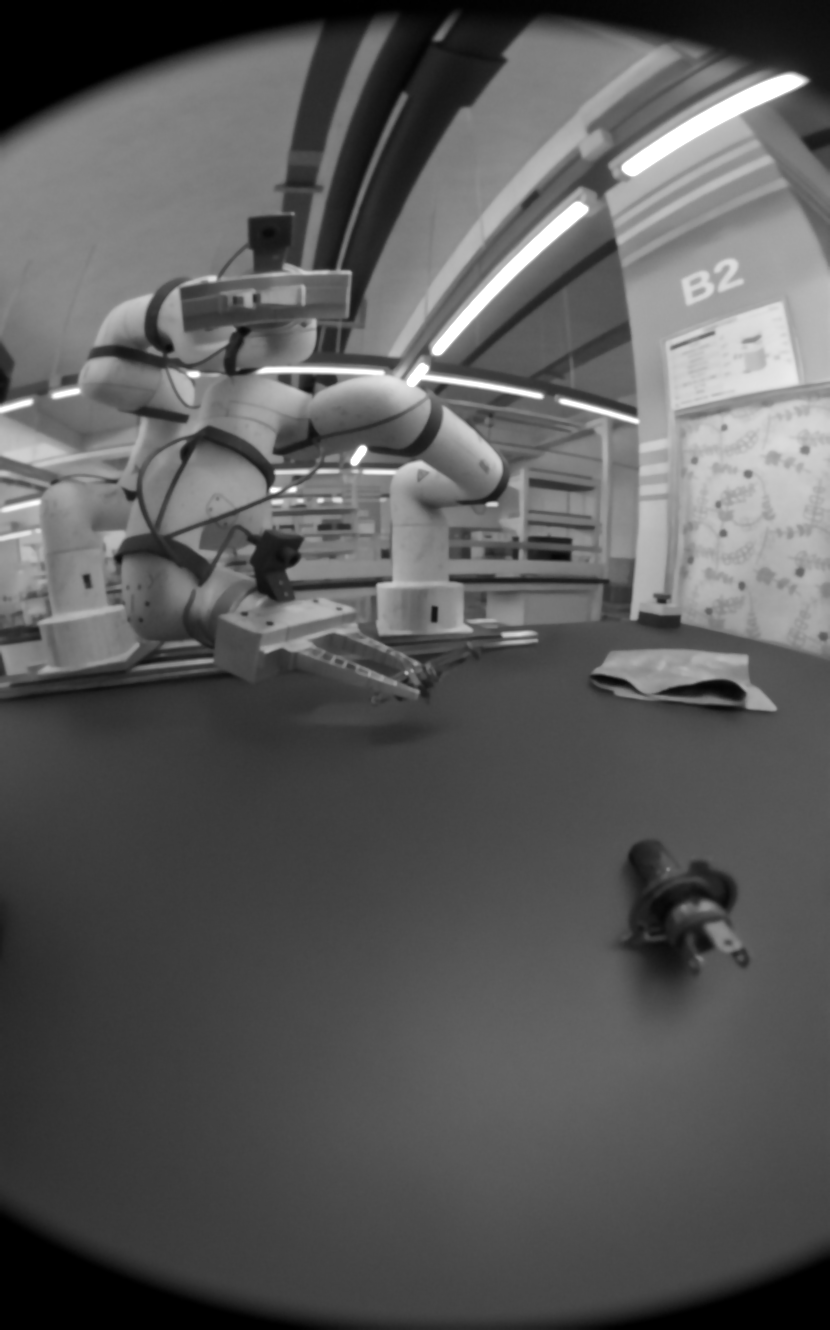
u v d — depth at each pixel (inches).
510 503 419.13
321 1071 2.87
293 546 12.05
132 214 33.38
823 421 18.07
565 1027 3.58
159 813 7.70
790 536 23.83
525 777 9.92
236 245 65.67
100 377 10.45
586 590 90.14
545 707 14.53
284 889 6.03
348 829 7.84
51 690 14.99
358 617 166.35
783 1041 2.58
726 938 3.50
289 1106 2.30
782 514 23.66
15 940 3.39
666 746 11.30
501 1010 3.92
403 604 21.70
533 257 86.50
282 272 7.29
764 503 24.65
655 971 4.29
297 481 10.18
